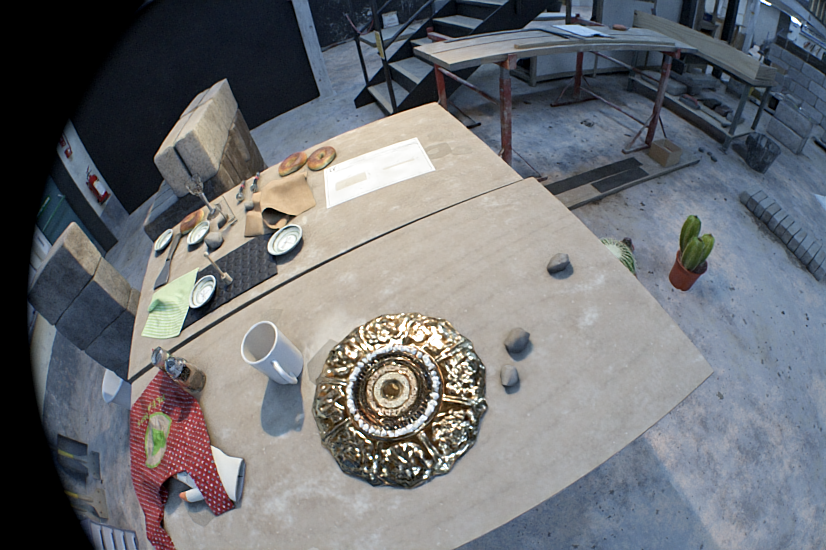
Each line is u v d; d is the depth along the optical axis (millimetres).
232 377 537
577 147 2168
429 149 890
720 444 1092
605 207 1815
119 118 1641
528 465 453
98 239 1964
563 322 575
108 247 2131
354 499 428
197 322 612
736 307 1426
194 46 1776
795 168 2207
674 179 1974
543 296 606
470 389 509
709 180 1985
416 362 527
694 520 948
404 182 810
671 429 1152
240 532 380
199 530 367
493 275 635
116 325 788
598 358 536
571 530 989
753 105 3022
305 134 2610
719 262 1582
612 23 2482
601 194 1826
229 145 1074
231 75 2326
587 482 1078
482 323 582
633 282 614
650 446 1126
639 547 926
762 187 1980
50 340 952
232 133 1190
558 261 616
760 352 1286
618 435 467
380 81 2692
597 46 1311
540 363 538
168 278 705
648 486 1046
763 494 944
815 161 2362
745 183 1992
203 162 848
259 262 691
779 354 1268
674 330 555
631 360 531
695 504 981
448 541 397
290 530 394
